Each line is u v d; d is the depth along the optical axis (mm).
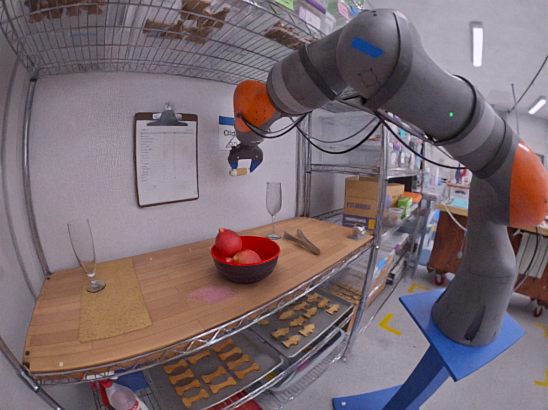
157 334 296
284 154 1033
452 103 198
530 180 167
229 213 875
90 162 479
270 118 553
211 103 730
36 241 334
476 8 776
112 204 551
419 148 1476
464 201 1525
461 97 191
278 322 831
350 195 1008
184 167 688
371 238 802
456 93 189
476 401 356
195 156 708
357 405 661
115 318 301
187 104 668
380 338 1139
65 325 227
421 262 2108
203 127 731
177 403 389
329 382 854
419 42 183
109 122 497
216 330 350
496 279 251
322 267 580
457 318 309
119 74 474
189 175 706
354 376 869
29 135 300
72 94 380
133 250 618
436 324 362
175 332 311
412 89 200
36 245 333
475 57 1648
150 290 426
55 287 321
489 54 1438
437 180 2823
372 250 842
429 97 200
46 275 353
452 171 4799
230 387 490
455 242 1416
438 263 1557
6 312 141
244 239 611
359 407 646
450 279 1669
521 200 191
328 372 927
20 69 189
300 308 912
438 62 2428
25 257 319
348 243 750
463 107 197
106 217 541
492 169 221
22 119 263
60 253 425
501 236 285
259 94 487
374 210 952
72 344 194
